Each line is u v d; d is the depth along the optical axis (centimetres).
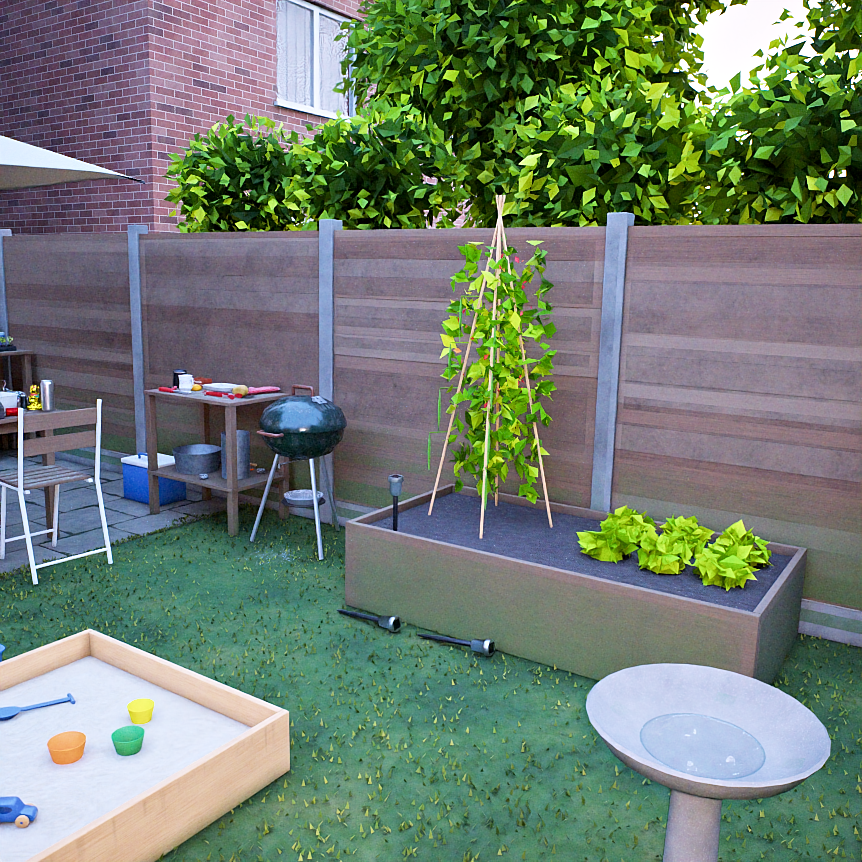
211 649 338.6
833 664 335.6
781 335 351.0
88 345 623.0
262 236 509.2
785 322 349.4
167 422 583.9
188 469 509.3
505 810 240.0
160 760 241.2
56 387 654.4
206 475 498.2
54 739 243.0
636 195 449.9
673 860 166.6
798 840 228.6
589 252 393.4
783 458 357.4
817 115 371.6
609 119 445.3
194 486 577.7
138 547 460.5
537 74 555.7
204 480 496.0
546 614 327.0
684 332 373.7
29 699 273.3
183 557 446.2
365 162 513.3
